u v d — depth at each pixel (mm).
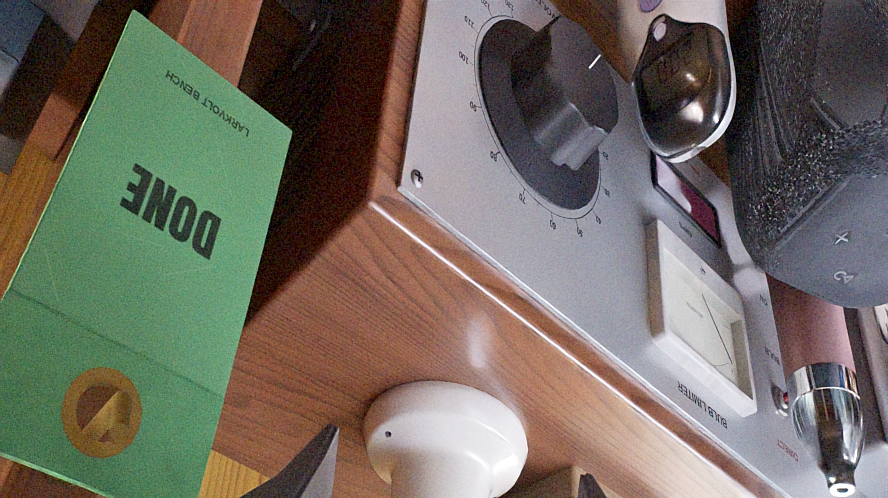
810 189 358
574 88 363
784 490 431
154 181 196
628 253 407
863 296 391
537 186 366
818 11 380
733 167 405
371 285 329
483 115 361
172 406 180
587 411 377
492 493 405
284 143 228
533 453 409
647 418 376
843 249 371
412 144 319
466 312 335
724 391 415
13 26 335
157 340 182
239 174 214
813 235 368
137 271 185
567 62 367
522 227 352
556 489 415
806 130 357
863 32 364
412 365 366
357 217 302
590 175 398
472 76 365
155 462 174
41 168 577
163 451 175
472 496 372
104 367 173
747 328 470
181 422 180
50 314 170
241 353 373
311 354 368
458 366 363
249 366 380
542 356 351
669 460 399
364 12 393
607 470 412
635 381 377
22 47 334
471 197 334
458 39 368
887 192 347
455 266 318
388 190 305
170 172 200
